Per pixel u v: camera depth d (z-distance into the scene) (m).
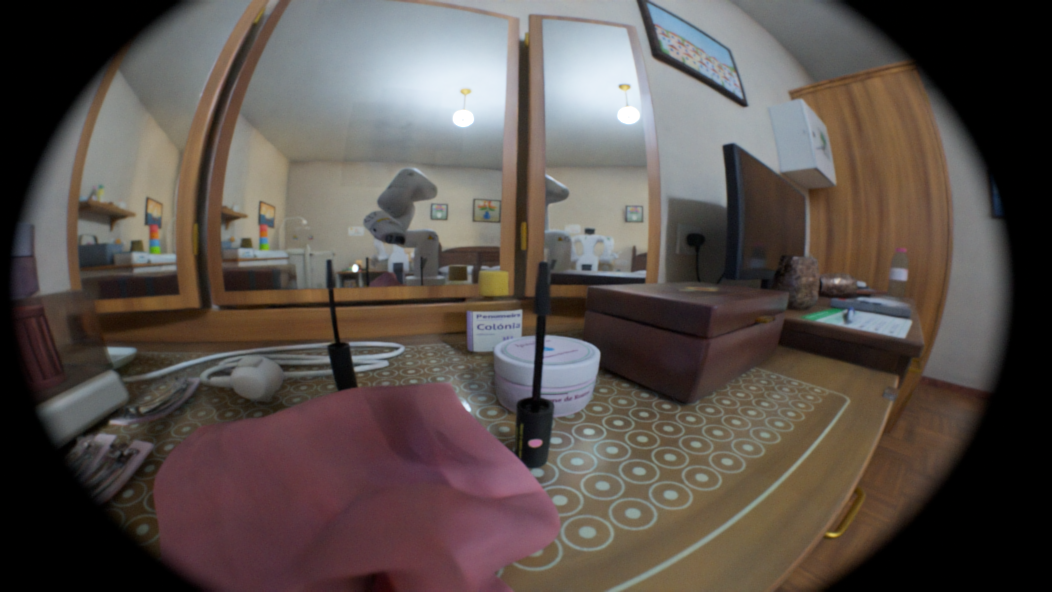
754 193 0.410
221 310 0.278
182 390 0.141
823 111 0.680
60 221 0.155
